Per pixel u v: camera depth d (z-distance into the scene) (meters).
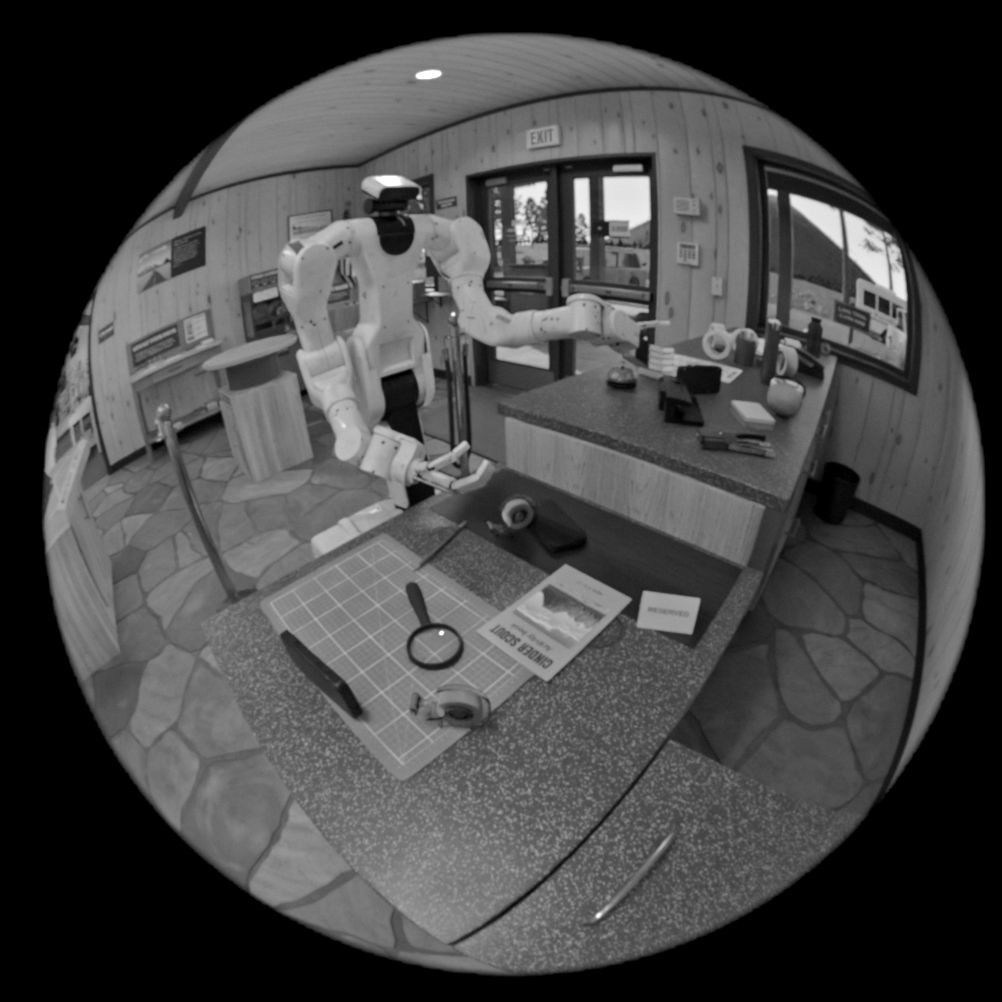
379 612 0.696
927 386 1.512
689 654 0.603
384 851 0.361
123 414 3.055
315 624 0.667
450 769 0.466
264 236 3.562
